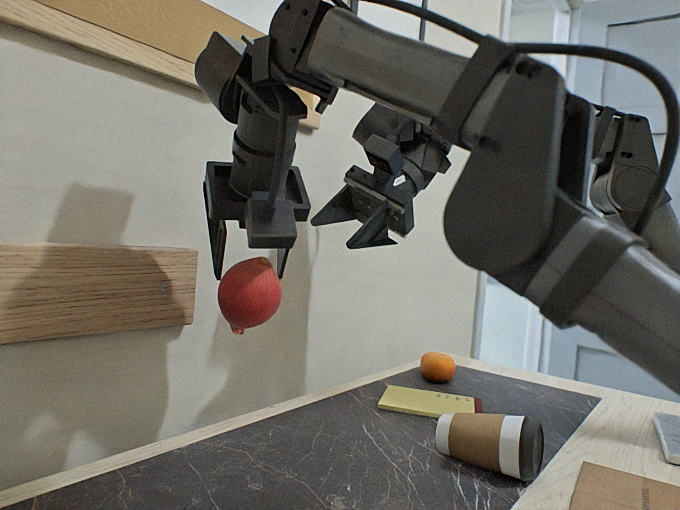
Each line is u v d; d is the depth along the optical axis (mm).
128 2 534
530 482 540
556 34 2220
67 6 486
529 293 294
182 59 593
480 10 1304
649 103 1984
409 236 1099
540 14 4262
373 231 657
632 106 2017
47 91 492
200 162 643
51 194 502
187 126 623
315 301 854
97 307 531
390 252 1039
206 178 530
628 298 264
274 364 785
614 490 530
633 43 2021
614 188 646
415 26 1033
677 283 257
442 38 1147
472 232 302
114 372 572
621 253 265
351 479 514
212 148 656
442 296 1260
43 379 510
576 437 687
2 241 458
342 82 396
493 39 310
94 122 531
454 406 752
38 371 506
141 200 581
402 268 1085
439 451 601
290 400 744
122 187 561
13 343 472
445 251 1253
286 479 503
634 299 262
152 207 593
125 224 568
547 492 522
